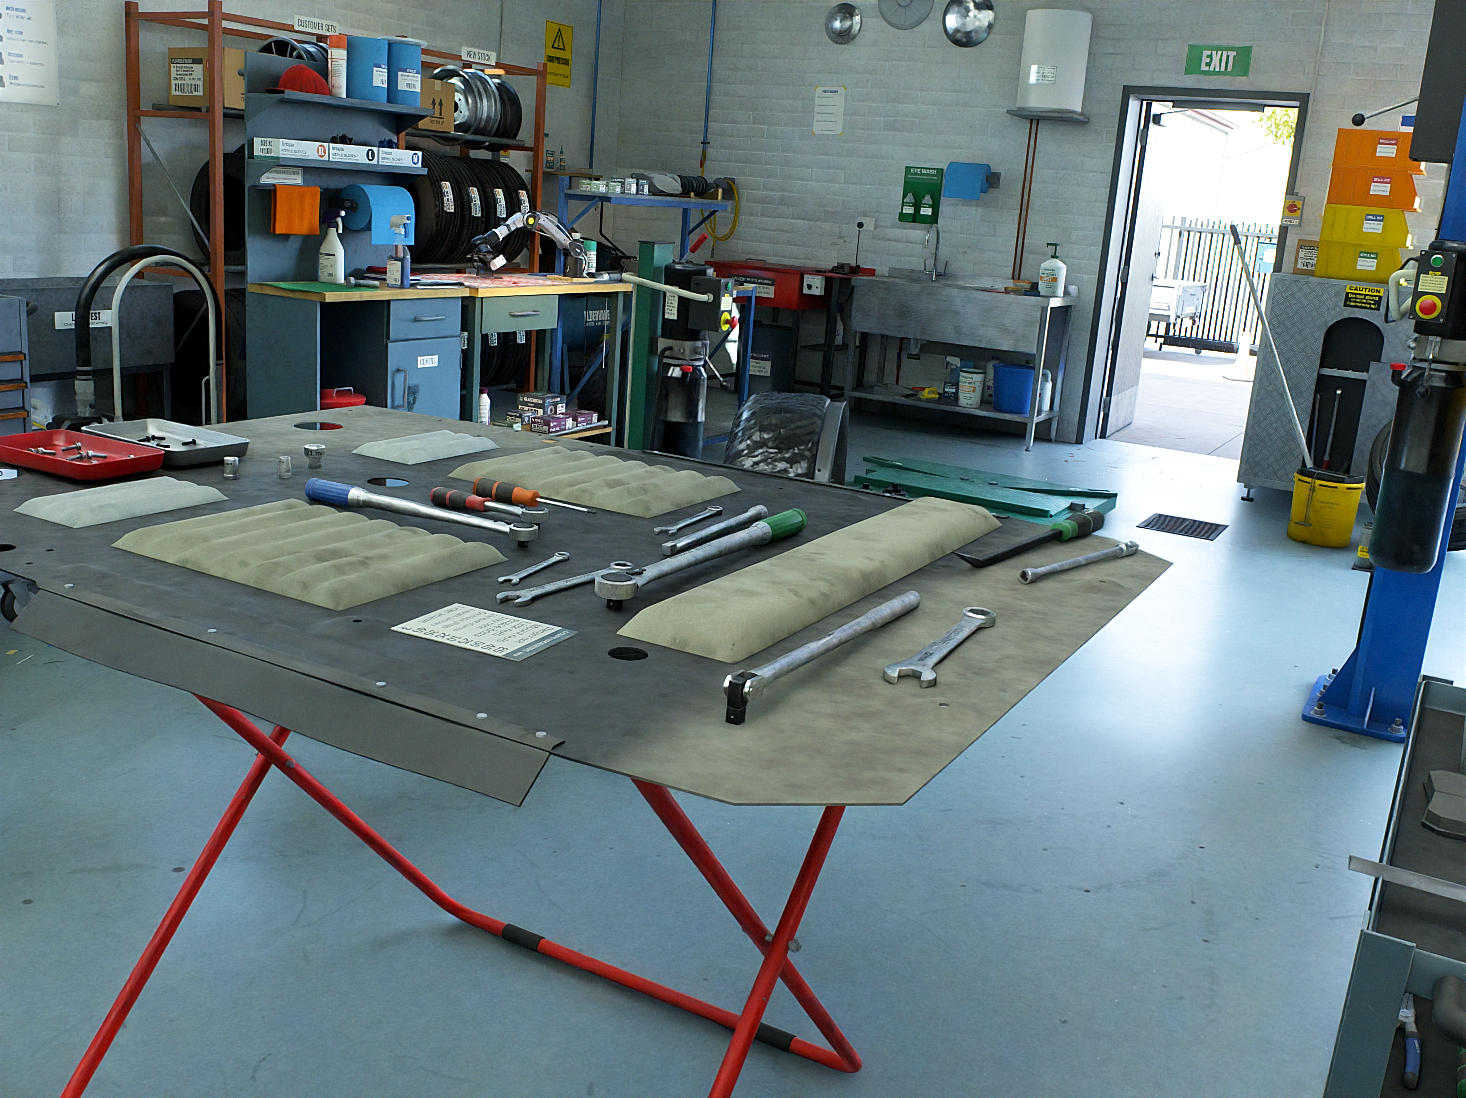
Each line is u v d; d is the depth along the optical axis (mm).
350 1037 2153
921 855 2922
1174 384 12242
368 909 2534
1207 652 4490
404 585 1441
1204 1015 2398
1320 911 2803
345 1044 2135
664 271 4458
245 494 1799
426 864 2718
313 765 3123
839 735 1143
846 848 2928
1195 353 15346
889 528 1765
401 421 2408
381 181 5403
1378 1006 942
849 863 2862
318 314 4790
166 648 1255
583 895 2648
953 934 2610
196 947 2363
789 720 1167
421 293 5161
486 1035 2188
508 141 7902
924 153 8662
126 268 6473
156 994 2219
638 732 1115
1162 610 4944
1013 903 2746
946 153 8592
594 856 2807
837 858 2880
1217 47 7700
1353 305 6664
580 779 3165
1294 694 4140
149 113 6199
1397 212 6523
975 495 6062
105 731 3211
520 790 1049
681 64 9384
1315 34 7445
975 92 8433
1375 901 993
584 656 1284
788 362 9042
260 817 2854
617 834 2910
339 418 2392
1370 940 937
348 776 3082
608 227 9850
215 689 1203
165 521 1637
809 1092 2110
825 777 1057
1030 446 8072
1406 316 6557
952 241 8680
